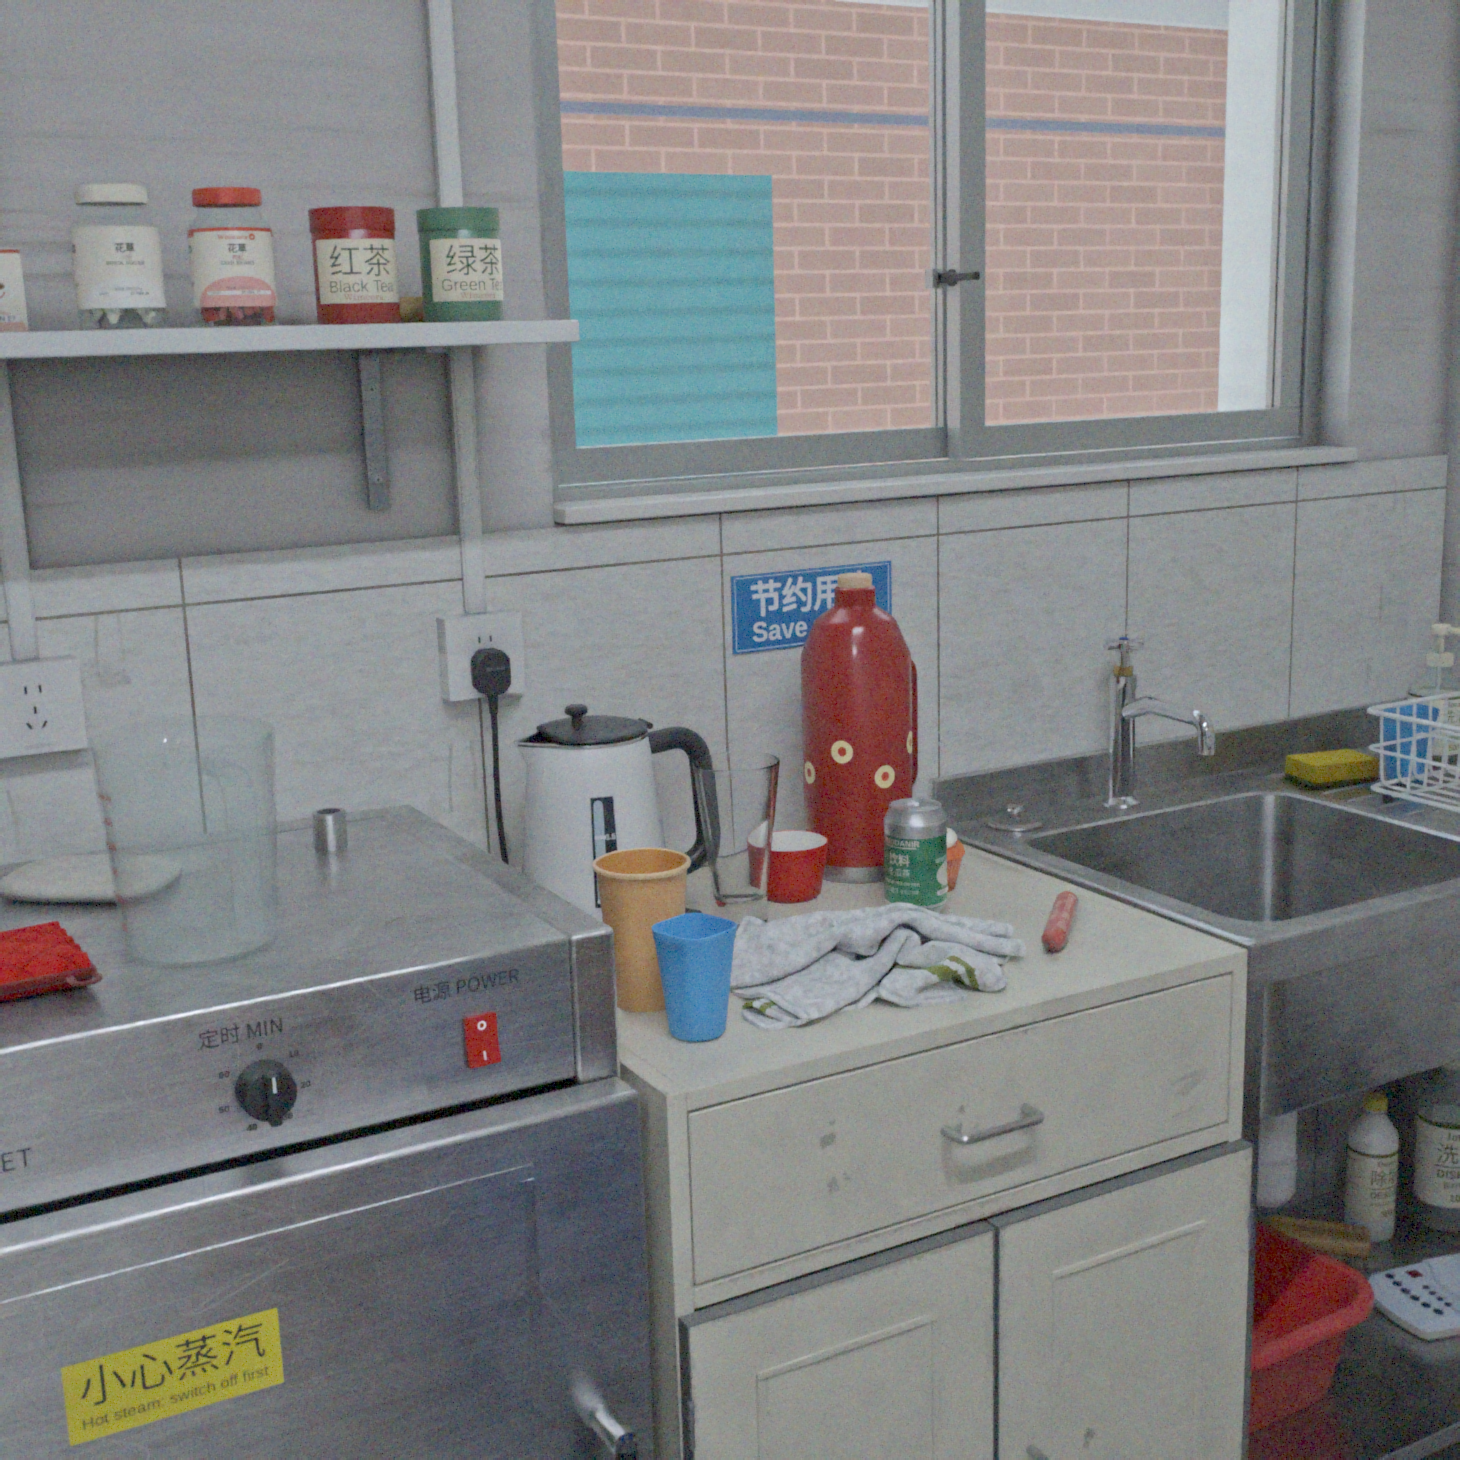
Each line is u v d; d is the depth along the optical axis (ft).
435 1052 4.576
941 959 5.514
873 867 6.621
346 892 5.147
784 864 6.367
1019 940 5.793
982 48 7.161
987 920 5.846
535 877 5.972
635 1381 4.872
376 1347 4.473
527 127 6.116
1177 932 6.007
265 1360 4.331
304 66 5.725
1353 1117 9.099
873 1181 5.222
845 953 5.679
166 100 5.542
